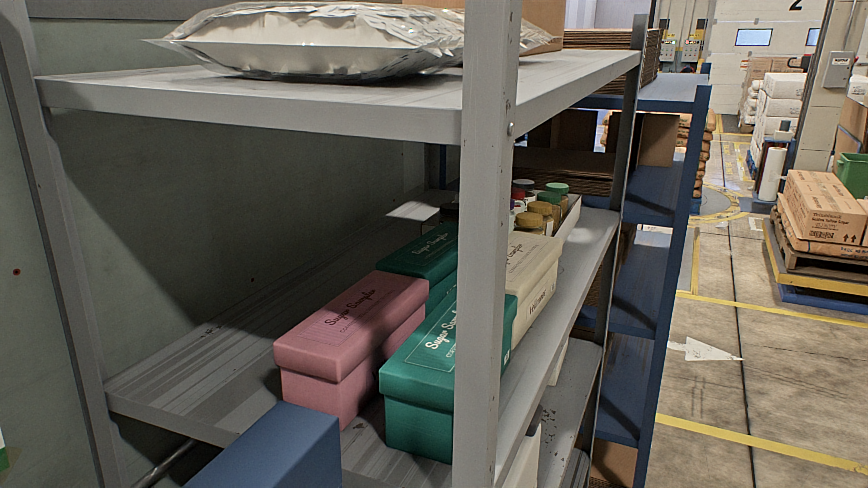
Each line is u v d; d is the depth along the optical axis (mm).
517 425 737
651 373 1752
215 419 745
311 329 746
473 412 559
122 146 838
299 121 540
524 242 1045
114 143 826
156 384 816
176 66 903
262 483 491
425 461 676
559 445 1308
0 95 687
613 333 2380
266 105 549
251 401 780
